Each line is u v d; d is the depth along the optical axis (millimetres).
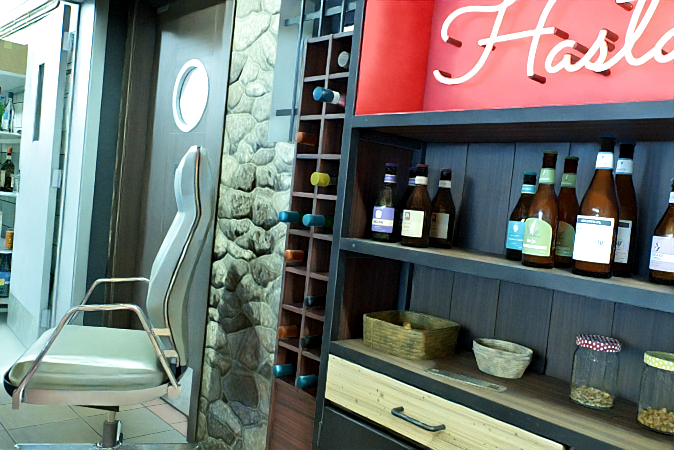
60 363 1868
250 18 2382
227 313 2410
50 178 3389
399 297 1698
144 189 3270
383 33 1513
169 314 1924
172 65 3091
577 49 1278
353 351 1440
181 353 1944
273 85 2252
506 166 1483
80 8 3310
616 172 1172
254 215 2301
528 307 1422
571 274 1101
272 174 2226
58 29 3411
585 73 1306
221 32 2745
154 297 1909
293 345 1673
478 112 1207
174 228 1967
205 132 2812
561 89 1345
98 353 1954
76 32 3309
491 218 1508
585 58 1244
